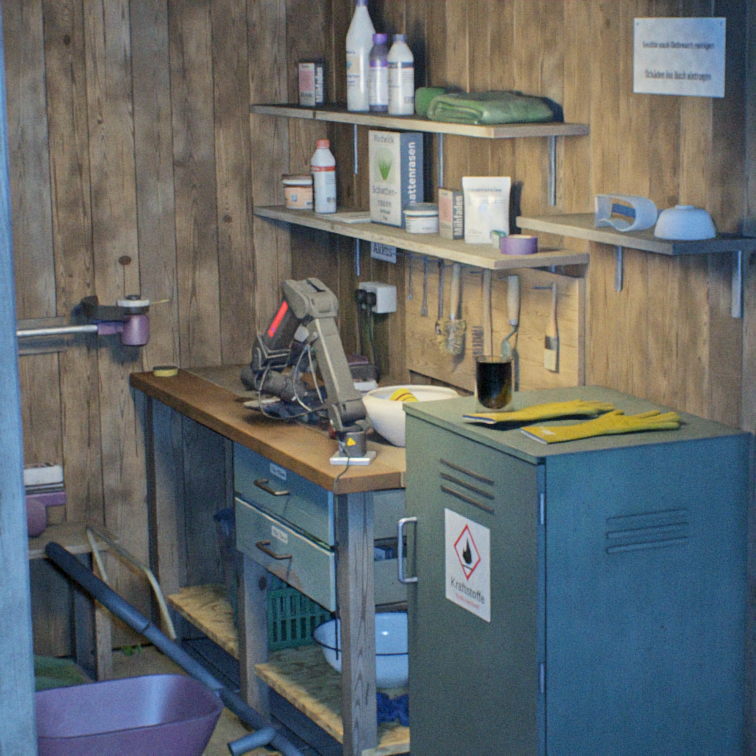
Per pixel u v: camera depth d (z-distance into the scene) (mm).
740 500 4078
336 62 5822
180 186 5777
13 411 2132
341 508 4527
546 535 3911
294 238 5941
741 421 4105
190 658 3037
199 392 5466
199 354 5882
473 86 5050
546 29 4688
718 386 4166
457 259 4666
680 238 3963
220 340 5902
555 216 4443
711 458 4034
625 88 4394
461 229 4914
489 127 4475
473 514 4149
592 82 4519
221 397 5390
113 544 3187
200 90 5755
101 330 5562
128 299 5600
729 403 4135
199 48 5733
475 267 5081
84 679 5672
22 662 2180
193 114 5758
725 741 4160
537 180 4792
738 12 3983
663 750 4102
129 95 5675
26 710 2191
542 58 4717
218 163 5811
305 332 5774
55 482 5576
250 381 4871
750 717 4167
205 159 5793
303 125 5895
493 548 4080
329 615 5614
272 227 5908
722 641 4116
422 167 5184
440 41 5197
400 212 5177
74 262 5689
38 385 5705
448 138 5204
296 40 5845
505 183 4815
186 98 5742
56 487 5574
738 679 4148
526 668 3994
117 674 5715
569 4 4581
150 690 2792
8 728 2186
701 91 4119
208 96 5767
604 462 3936
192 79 5740
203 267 5844
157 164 5739
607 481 3946
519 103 4613
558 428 4071
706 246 3914
